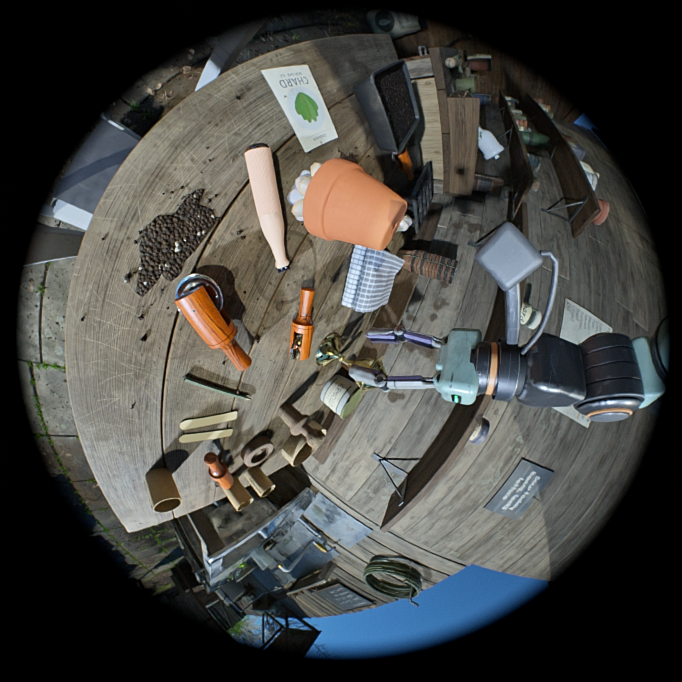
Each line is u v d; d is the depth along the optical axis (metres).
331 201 0.138
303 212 0.153
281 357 0.291
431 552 0.350
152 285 0.094
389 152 0.268
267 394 0.294
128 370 0.089
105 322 0.063
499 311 0.383
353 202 0.135
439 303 0.548
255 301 0.205
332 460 0.601
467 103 0.154
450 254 0.554
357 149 0.203
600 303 0.205
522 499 0.231
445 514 0.352
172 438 0.143
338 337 0.415
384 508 0.455
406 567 0.322
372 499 0.486
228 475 0.218
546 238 0.349
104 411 0.063
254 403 0.272
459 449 0.285
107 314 0.063
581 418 0.200
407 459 0.481
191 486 0.176
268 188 0.123
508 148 0.414
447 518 0.342
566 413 0.242
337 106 0.124
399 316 0.575
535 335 0.059
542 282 0.362
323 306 0.334
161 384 0.125
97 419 0.054
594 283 0.222
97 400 0.057
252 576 0.683
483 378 0.083
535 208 0.370
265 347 0.251
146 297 0.093
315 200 0.138
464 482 0.367
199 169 0.080
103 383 0.064
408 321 0.589
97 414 0.055
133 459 0.088
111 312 0.066
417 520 0.387
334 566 0.461
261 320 0.226
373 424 0.567
